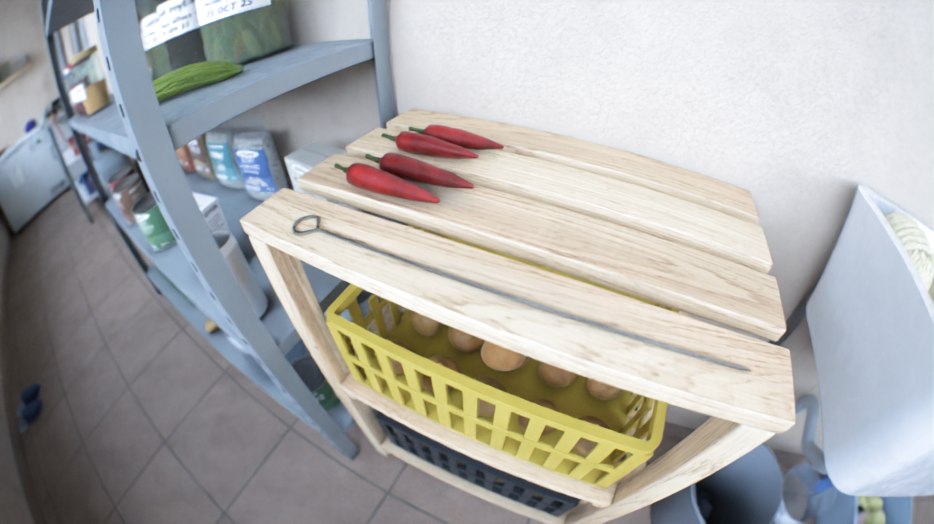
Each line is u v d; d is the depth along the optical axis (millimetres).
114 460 632
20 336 848
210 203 512
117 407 777
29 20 1041
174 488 638
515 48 441
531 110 490
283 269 371
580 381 536
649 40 355
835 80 248
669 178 398
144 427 755
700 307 255
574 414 494
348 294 459
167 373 923
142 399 827
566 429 331
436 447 599
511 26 422
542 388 530
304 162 588
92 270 1285
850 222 282
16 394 609
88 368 856
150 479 633
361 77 578
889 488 129
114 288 1199
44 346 861
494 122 510
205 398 881
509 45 441
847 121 264
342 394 571
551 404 467
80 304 1096
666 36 342
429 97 549
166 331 1056
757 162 372
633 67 387
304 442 825
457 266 284
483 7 419
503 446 460
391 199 356
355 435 855
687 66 352
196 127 286
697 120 386
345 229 320
